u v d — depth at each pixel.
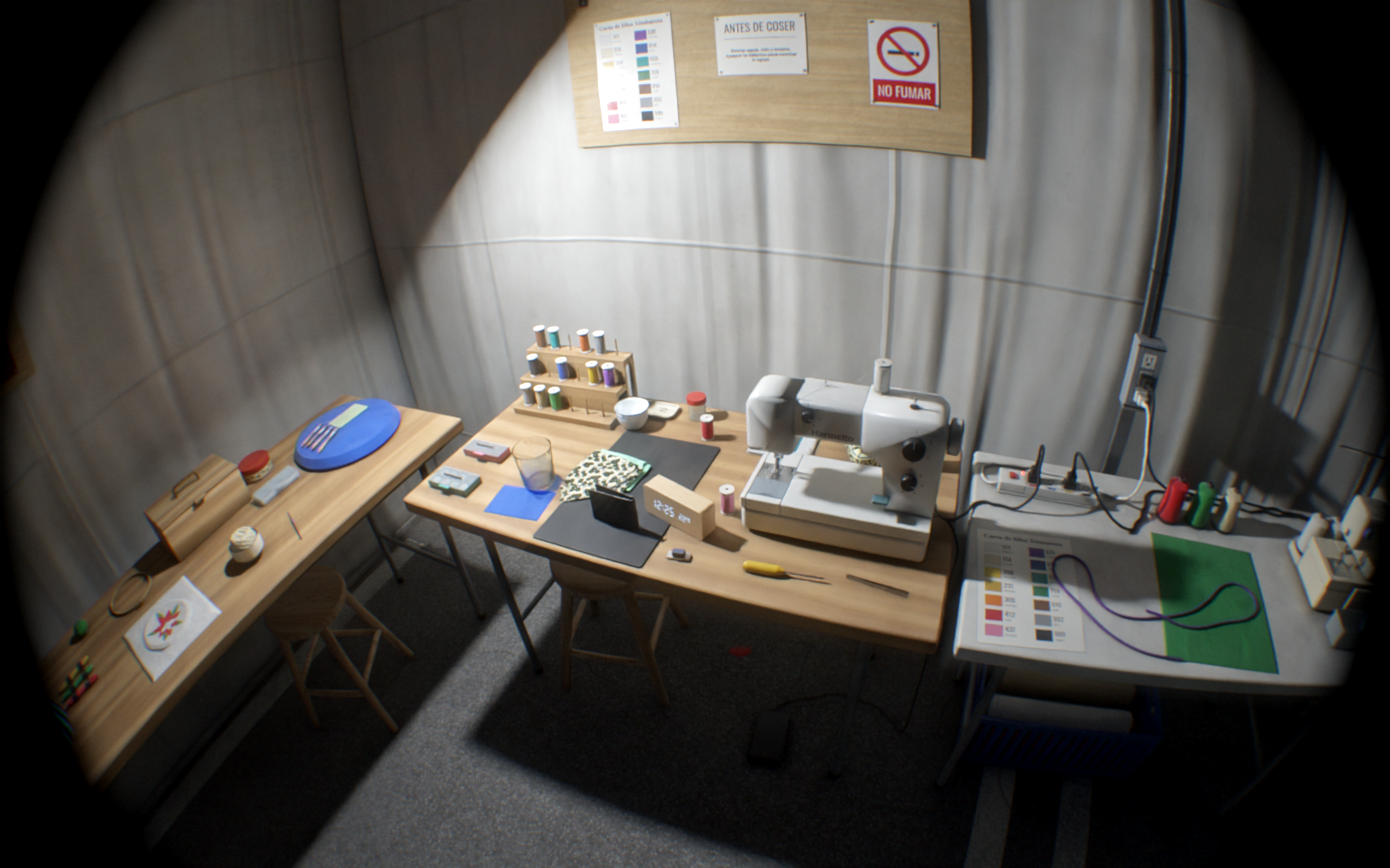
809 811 1.370
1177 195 0.918
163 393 1.323
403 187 1.815
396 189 1.831
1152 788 1.174
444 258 1.909
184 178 1.223
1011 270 1.258
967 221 1.243
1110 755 1.198
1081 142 1.031
